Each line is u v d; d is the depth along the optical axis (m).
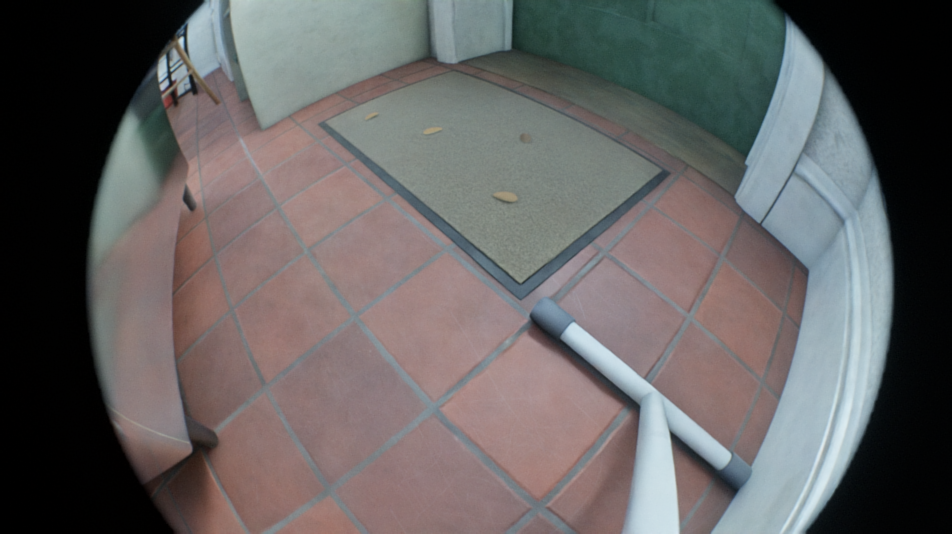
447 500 0.282
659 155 0.605
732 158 0.627
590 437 0.318
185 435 0.208
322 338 0.379
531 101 0.700
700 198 0.534
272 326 0.385
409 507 0.276
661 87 0.703
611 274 0.434
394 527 0.262
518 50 0.952
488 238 0.459
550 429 0.325
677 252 0.458
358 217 0.493
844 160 0.270
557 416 0.332
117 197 0.178
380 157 0.572
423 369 0.362
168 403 0.206
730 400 0.328
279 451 0.296
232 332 0.377
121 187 0.189
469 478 0.296
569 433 0.322
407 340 0.381
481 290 0.420
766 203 0.473
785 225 0.457
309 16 0.556
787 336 0.372
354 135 0.625
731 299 0.411
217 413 0.309
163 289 0.289
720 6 0.401
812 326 0.335
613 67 0.765
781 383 0.331
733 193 0.546
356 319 0.395
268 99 0.651
